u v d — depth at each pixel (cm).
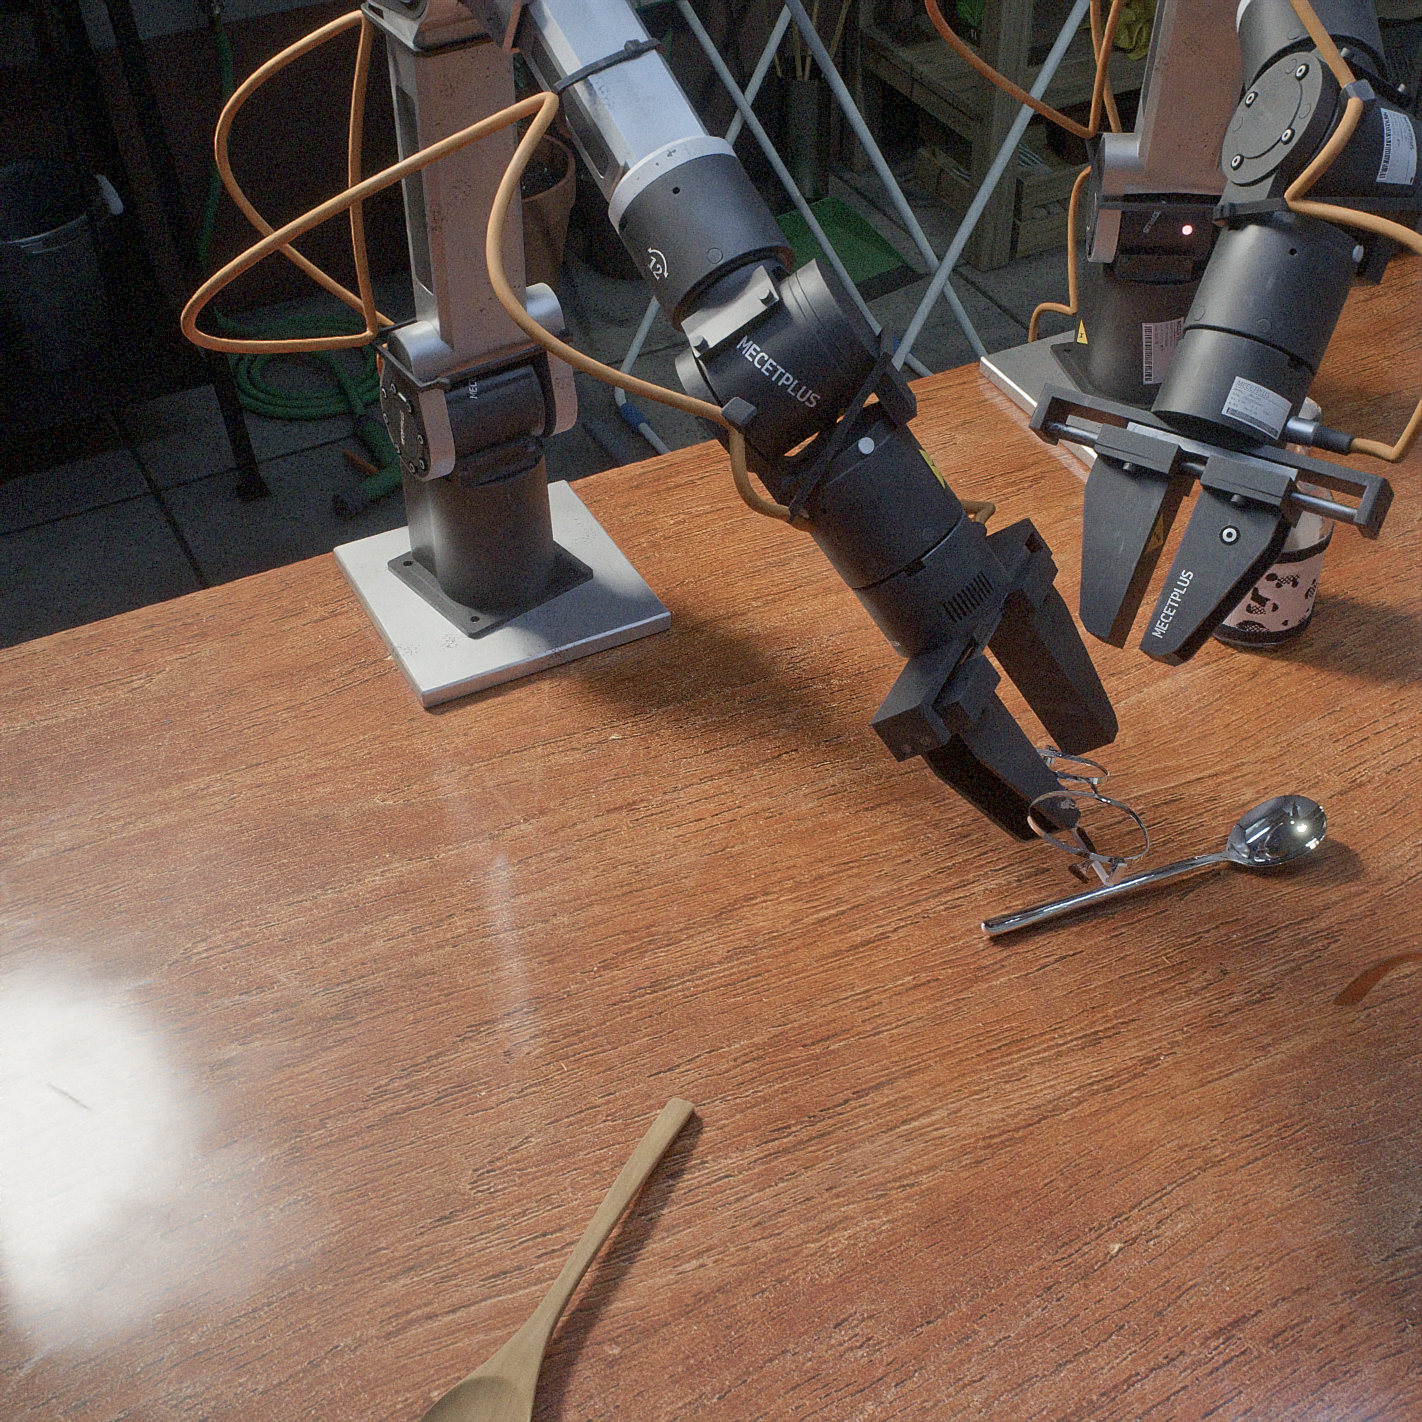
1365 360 136.8
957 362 276.6
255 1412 79.3
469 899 100.1
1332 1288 82.7
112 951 97.8
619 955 97.1
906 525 79.3
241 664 114.2
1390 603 116.7
